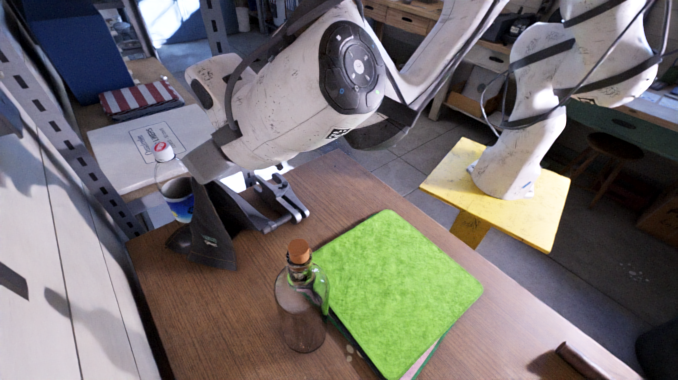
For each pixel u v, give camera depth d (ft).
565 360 1.604
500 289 1.917
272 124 0.784
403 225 2.237
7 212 0.935
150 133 2.620
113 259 1.799
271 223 2.028
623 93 1.633
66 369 0.799
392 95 0.997
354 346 1.605
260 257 1.994
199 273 1.884
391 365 1.532
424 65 1.045
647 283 5.426
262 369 1.511
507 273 5.420
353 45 0.682
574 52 1.730
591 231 6.293
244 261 1.965
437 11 7.587
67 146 1.650
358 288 1.837
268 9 15.979
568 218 6.540
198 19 13.272
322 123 0.723
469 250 2.132
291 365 1.532
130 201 2.101
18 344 0.680
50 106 1.503
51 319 0.855
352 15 0.839
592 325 4.790
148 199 2.174
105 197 1.955
